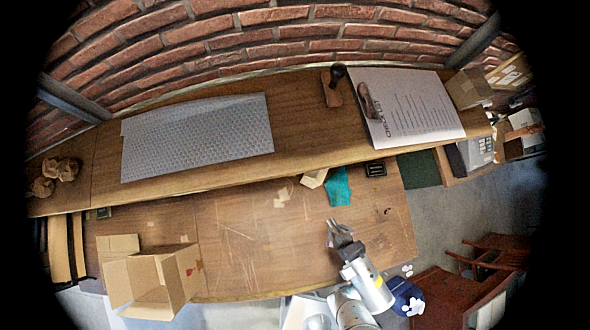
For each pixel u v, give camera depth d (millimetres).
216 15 235
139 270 579
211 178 284
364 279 443
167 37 242
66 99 211
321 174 580
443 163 826
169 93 353
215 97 307
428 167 943
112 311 1287
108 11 151
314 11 261
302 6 246
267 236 744
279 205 778
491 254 1056
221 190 794
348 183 802
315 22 286
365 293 424
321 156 293
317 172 554
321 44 344
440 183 856
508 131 898
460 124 310
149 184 281
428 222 1588
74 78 223
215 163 291
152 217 756
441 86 335
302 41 330
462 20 249
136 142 301
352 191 793
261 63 375
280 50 346
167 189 279
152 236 733
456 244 1509
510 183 1674
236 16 246
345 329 313
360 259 484
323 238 742
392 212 766
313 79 333
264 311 1395
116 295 428
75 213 658
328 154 294
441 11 239
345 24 295
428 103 320
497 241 1259
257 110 314
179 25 230
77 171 276
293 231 750
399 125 305
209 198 784
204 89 329
